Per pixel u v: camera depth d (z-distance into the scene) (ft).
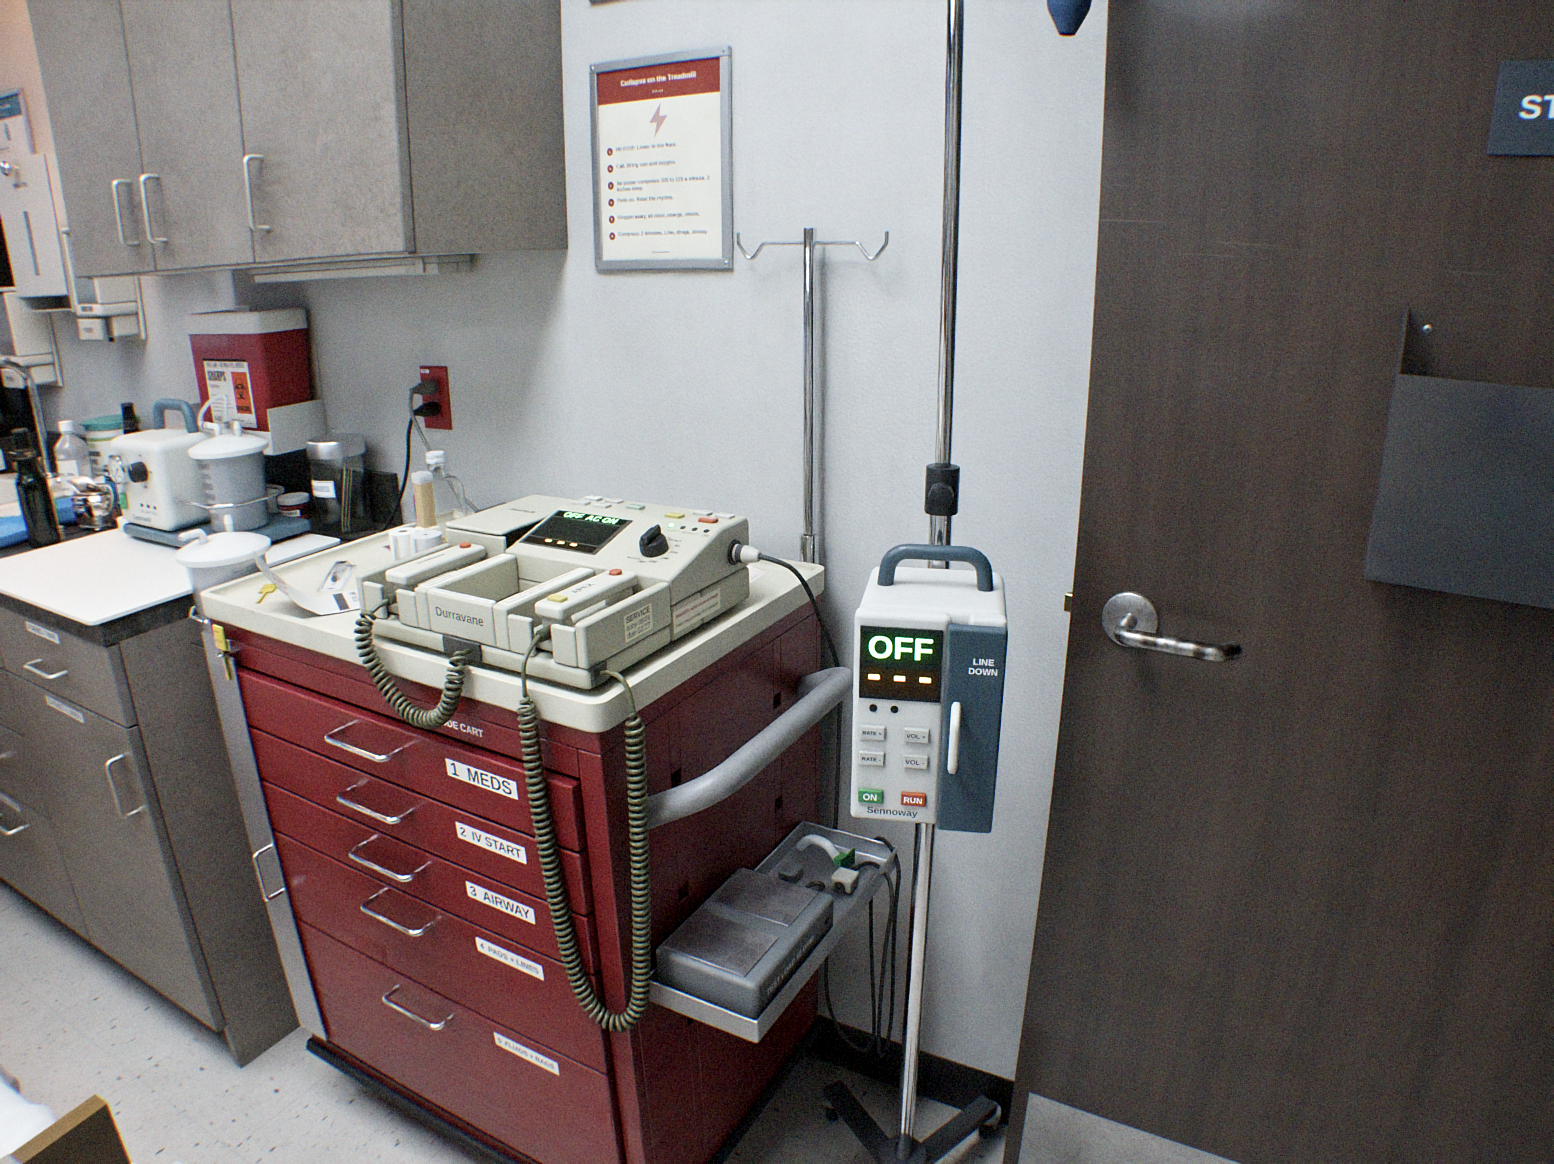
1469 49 2.580
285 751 4.260
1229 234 3.073
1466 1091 3.438
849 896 4.424
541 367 5.285
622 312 4.940
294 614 4.137
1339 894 3.497
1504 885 3.181
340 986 4.710
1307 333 3.042
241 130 4.367
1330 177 2.869
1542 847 3.085
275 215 4.404
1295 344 3.071
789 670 4.501
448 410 5.688
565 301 5.085
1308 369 3.073
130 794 4.915
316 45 3.983
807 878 4.556
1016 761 4.647
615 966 3.640
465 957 4.047
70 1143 2.401
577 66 4.640
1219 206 3.062
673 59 4.362
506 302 5.272
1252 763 3.537
